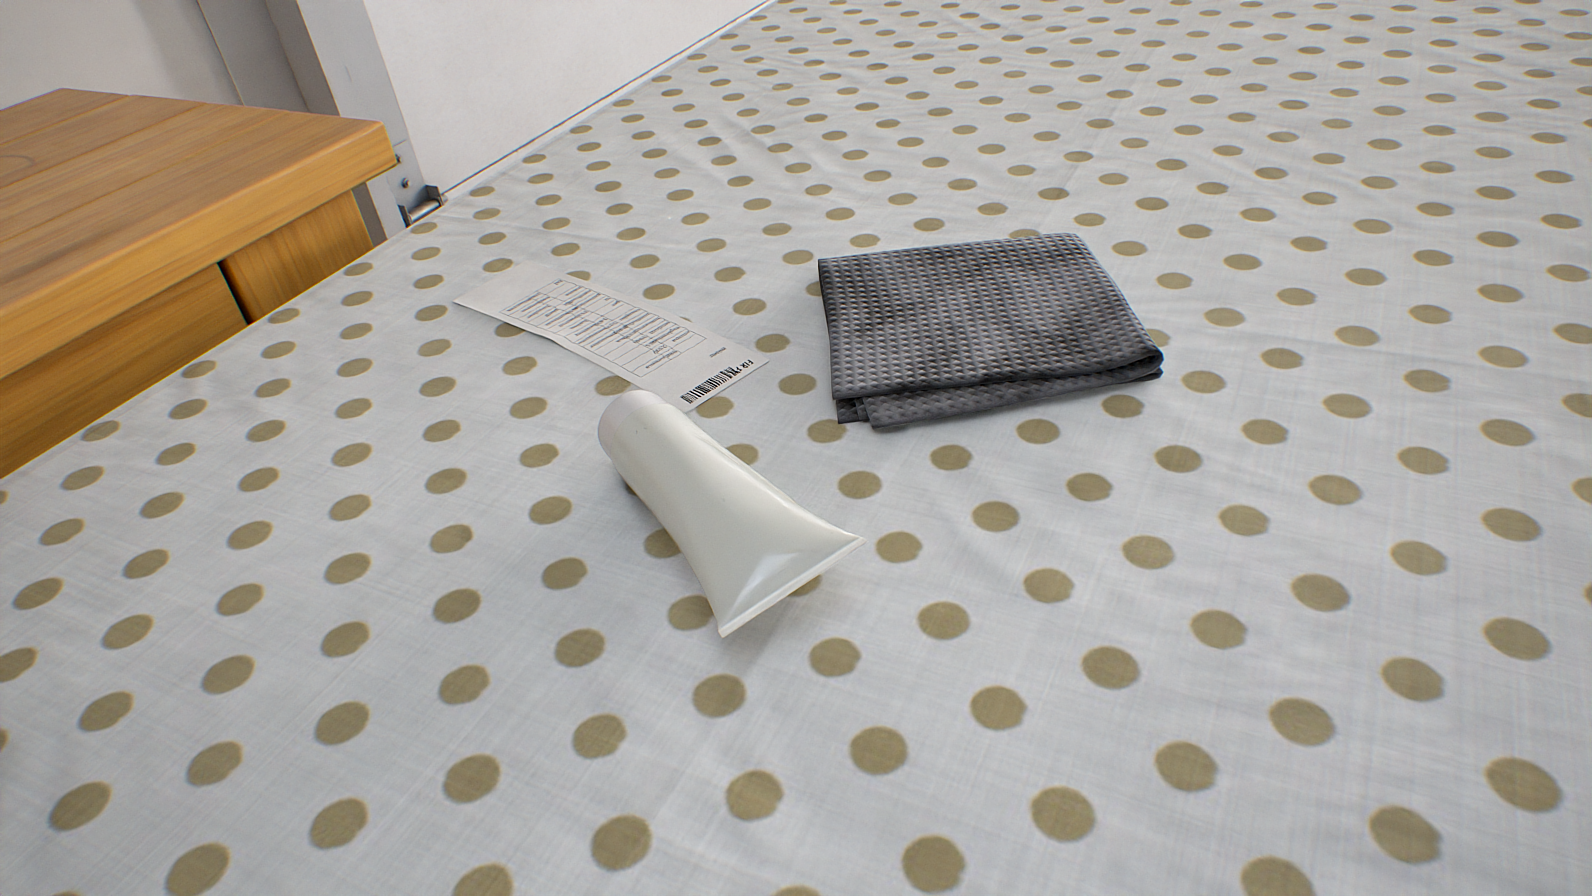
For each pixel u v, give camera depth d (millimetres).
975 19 999
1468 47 812
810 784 342
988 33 960
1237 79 806
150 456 536
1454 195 620
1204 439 462
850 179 727
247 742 380
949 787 335
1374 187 639
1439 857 301
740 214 699
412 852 337
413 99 1324
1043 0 1027
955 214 666
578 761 358
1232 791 324
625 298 619
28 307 578
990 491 449
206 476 517
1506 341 498
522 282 649
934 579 410
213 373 598
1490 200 611
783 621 400
